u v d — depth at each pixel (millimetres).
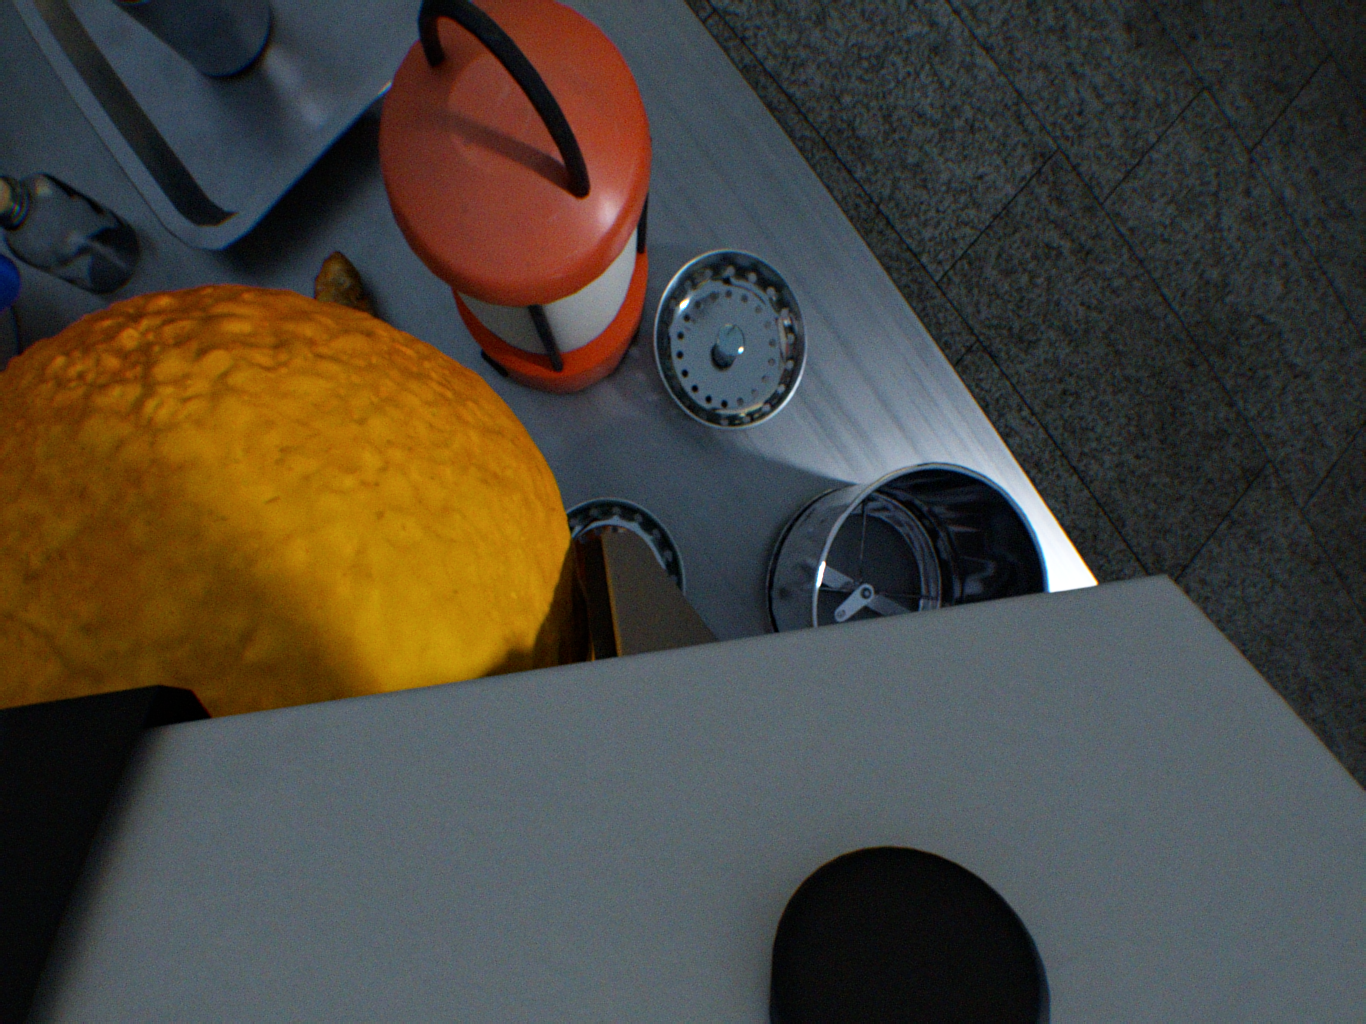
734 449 429
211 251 390
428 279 404
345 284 376
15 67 365
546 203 240
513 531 67
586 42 241
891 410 436
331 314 67
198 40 339
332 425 57
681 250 416
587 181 235
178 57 377
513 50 190
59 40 346
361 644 55
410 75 236
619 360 404
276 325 61
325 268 373
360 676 55
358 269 400
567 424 418
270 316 61
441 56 230
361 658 55
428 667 58
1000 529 346
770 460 431
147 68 375
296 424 56
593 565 76
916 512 425
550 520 75
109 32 370
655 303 418
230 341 57
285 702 52
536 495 73
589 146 240
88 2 366
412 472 60
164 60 376
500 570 65
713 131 413
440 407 65
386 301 403
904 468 314
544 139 233
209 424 52
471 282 251
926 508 406
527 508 70
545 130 233
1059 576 455
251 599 51
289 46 383
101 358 54
